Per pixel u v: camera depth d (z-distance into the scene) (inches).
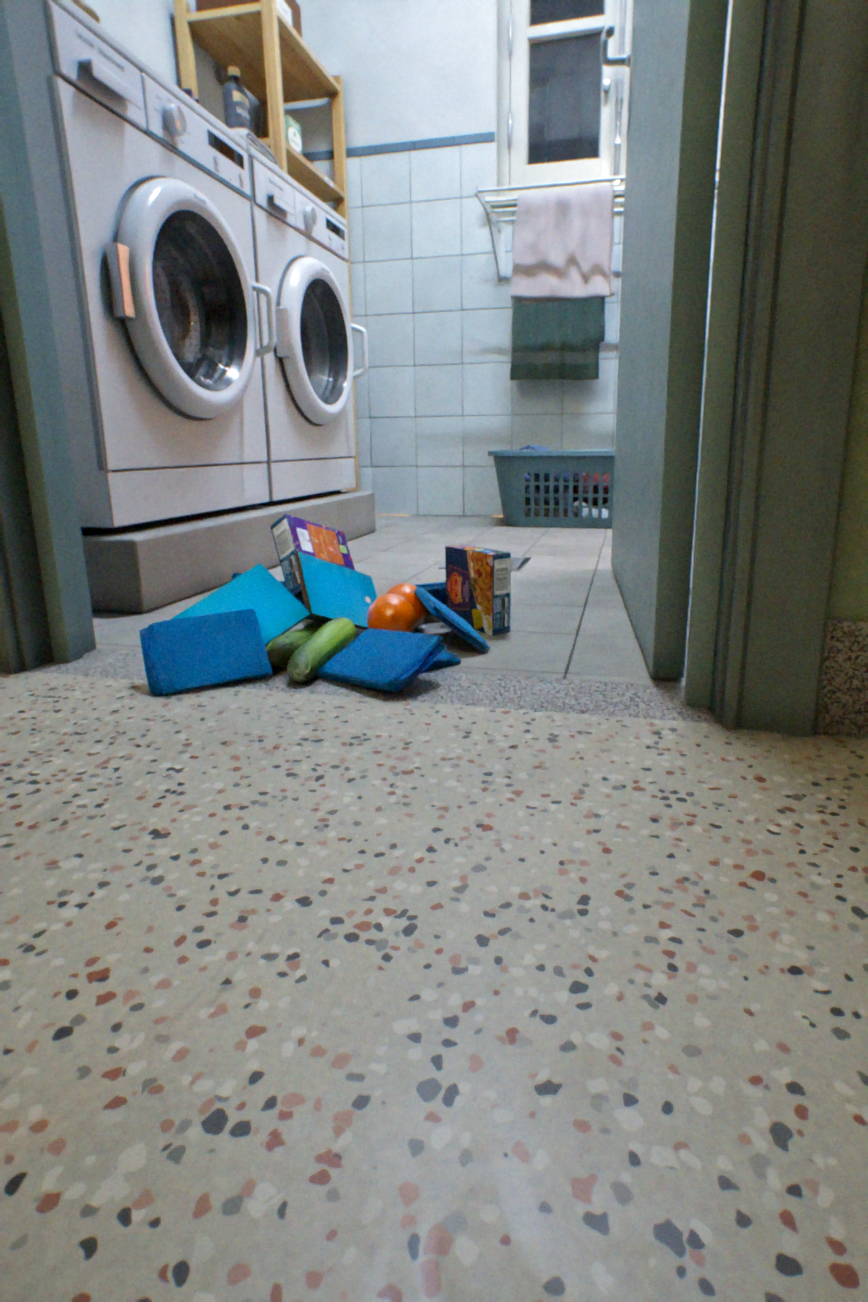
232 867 20.35
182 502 58.96
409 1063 13.79
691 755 27.34
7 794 24.75
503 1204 11.22
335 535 46.32
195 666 35.53
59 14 44.55
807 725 28.73
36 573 38.83
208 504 62.67
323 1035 14.47
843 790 24.39
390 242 111.96
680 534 33.69
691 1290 10.12
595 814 23.10
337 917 18.14
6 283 35.52
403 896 18.98
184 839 21.83
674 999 15.30
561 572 66.36
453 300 111.79
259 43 94.01
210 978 16.06
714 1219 11.00
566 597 55.65
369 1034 14.48
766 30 25.55
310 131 110.98
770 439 27.02
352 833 22.12
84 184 46.96
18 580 37.68
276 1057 13.95
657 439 35.37
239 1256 10.58
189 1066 13.77
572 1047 14.11
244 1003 15.32
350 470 94.21
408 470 119.74
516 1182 11.54
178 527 56.52
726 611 29.29
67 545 39.48
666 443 32.84
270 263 71.07
